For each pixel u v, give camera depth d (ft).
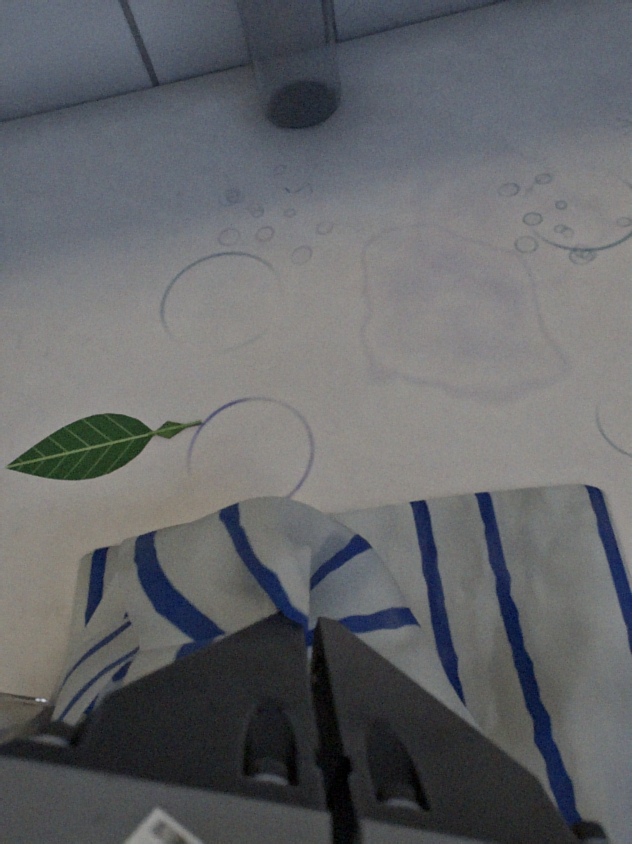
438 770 0.306
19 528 1.148
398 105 1.557
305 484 1.113
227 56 1.701
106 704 0.293
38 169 1.625
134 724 0.283
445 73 1.590
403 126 1.519
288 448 1.152
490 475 1.076
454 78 1.576
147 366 1.283
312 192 1.456
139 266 1.418
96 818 0.227
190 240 1.435
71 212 1.532
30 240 1.505
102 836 0.222
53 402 1.271
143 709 0.296
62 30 1.580
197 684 0.329
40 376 1.307
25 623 1.063
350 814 0.268
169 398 1.239
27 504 1.169
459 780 0.302
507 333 1.205
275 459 1.145
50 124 1.708
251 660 0.370
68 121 1.704
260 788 0.261
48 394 1.283
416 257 1.323
